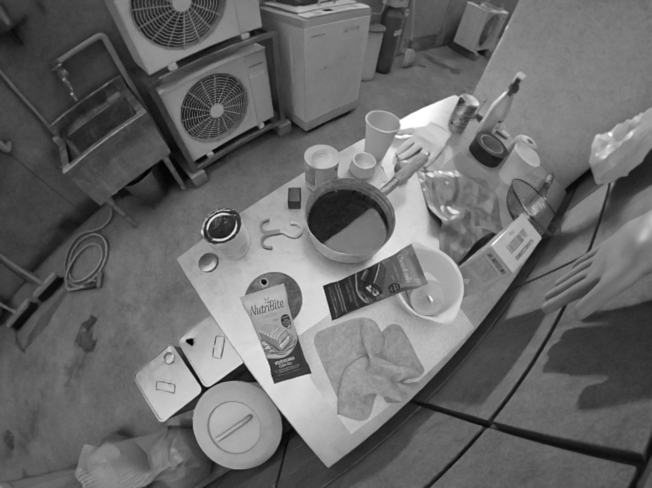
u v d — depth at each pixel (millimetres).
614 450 87
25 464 1034
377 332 477
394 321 490
